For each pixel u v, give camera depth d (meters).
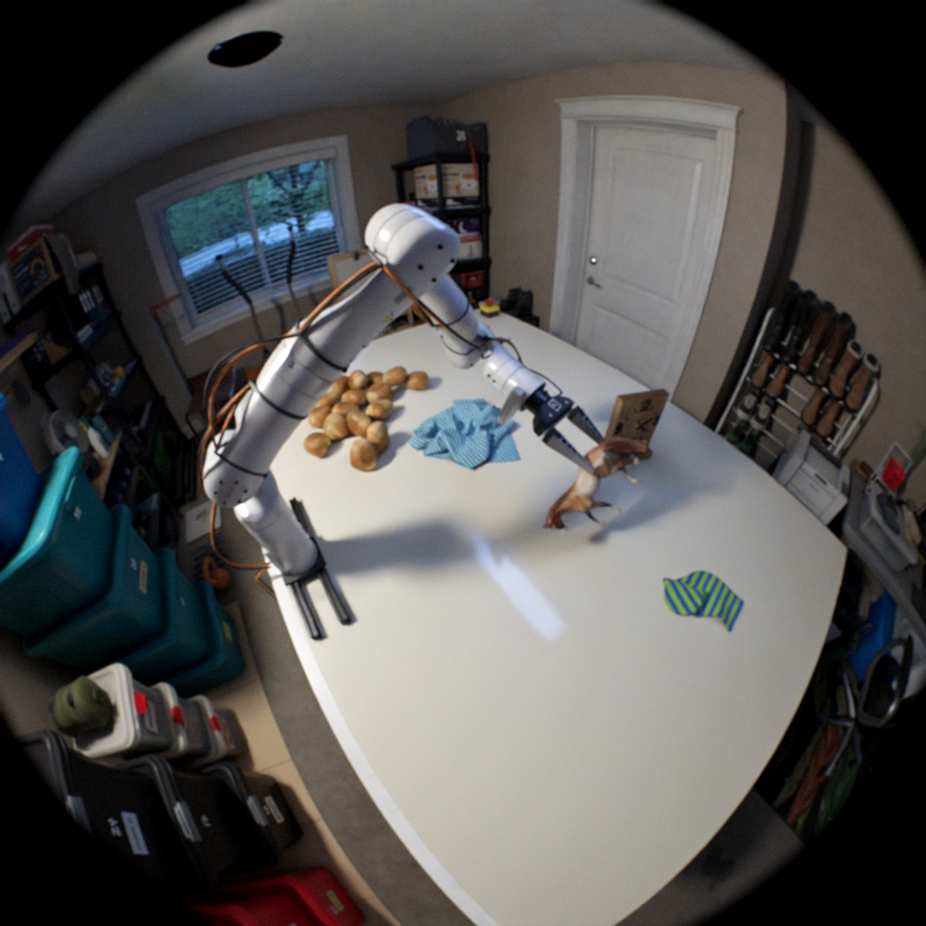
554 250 1.897
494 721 0.472
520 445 0.921
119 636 0.701
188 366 2.216
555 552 0.693
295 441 0.984
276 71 0.683
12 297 0.520
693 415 1.626
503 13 0.442
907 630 0.501
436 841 0.326
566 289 2.009
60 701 0.369
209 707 0.948
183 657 0.949
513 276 2.345
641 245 1.526
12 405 0.687
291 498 0.827
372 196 2.206
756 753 0.326
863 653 0.773
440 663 0.549
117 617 0.658
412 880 0.663
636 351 1.962
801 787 0.545
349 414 0.933
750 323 1.184
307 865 0.661
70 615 0.543
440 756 0.433
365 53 0.736
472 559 0.694
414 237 0.312
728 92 0.461
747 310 1.083
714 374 1.402
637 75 0.706
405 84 1.248
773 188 0.641
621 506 0.762
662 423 0.970
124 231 1.231
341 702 0.497
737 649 0.486
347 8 0.337
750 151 0.609
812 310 1.015
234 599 1.544
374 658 0.556
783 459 1.254
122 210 1.117
